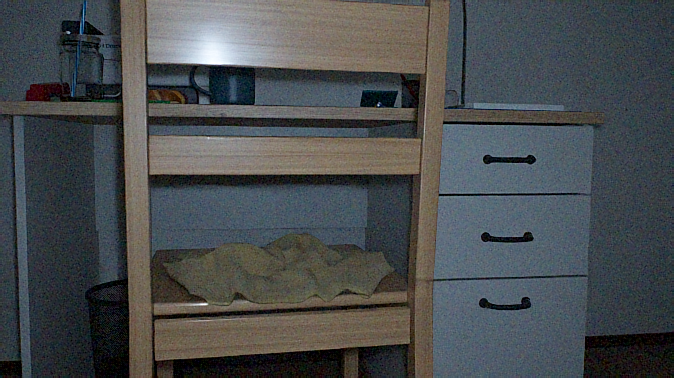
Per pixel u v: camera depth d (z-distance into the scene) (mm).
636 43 1888
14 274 1651
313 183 1707
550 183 1251
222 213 1674
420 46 769
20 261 1119
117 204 1628
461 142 1214
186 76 1352
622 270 1939
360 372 1709
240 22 714
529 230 1251
